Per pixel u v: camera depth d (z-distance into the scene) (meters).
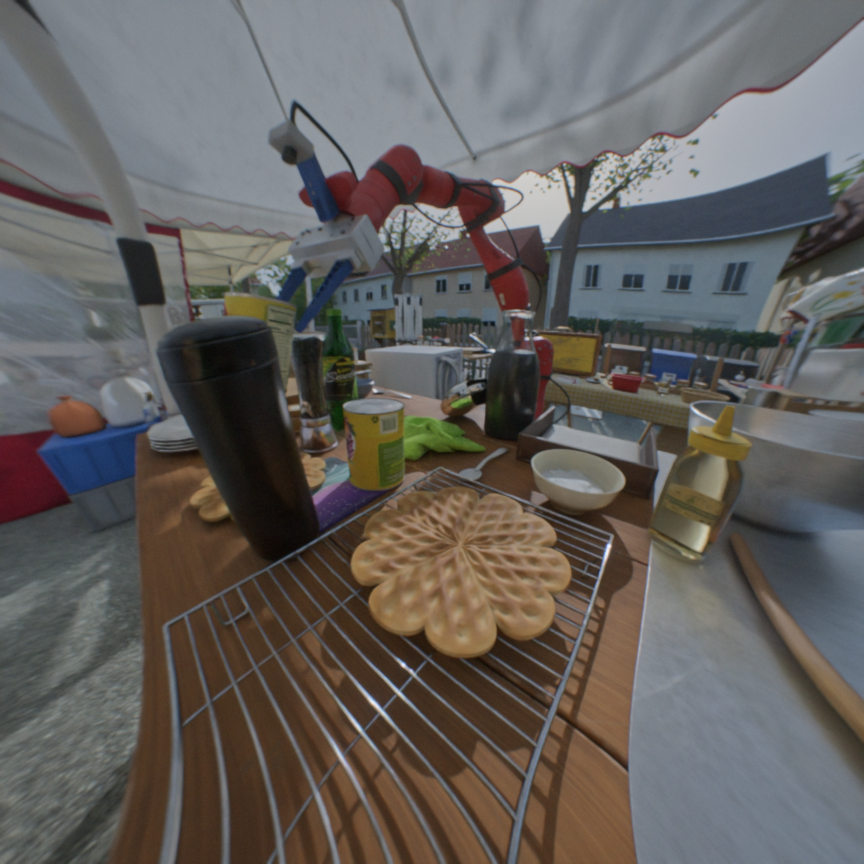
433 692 0.128
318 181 0.280
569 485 0.310
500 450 0.450
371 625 0.185
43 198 1.264
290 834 0.086
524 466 0.410
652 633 0.167
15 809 0.587
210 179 1.345
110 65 0.938
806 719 0.127
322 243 0.314
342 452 0.451
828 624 0.169
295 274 0.338
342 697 0.139
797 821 0.104
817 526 0.223
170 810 0.090
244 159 1.306
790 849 0.099
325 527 0.278
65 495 1.532
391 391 0.806
